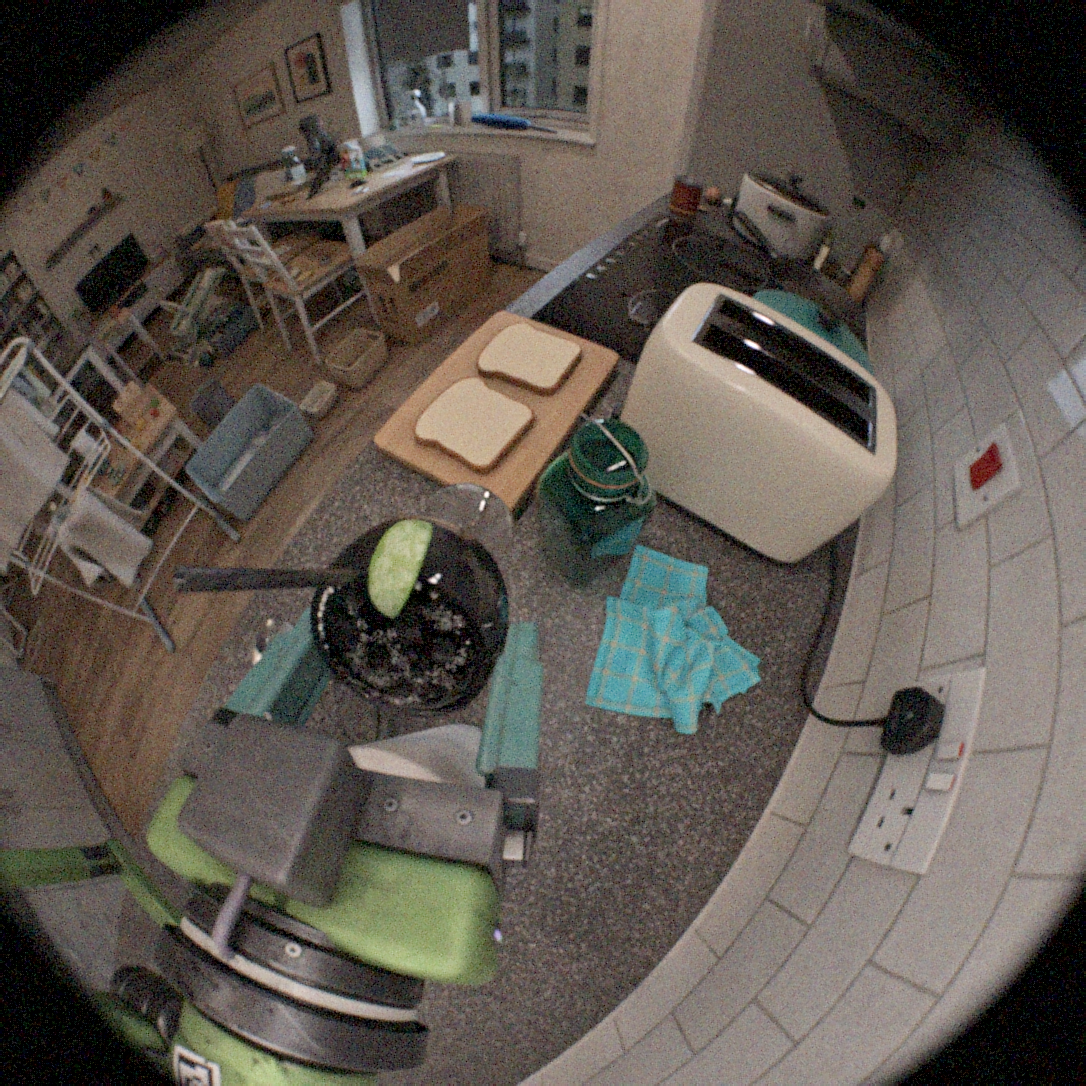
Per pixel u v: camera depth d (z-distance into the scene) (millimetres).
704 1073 87
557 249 1842
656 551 425
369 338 1659
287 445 1441
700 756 349
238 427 1460
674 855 312
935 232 307
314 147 1101
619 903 294
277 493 1479
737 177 705
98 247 1238
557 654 387
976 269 206
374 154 1292
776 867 249
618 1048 171
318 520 436
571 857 315
